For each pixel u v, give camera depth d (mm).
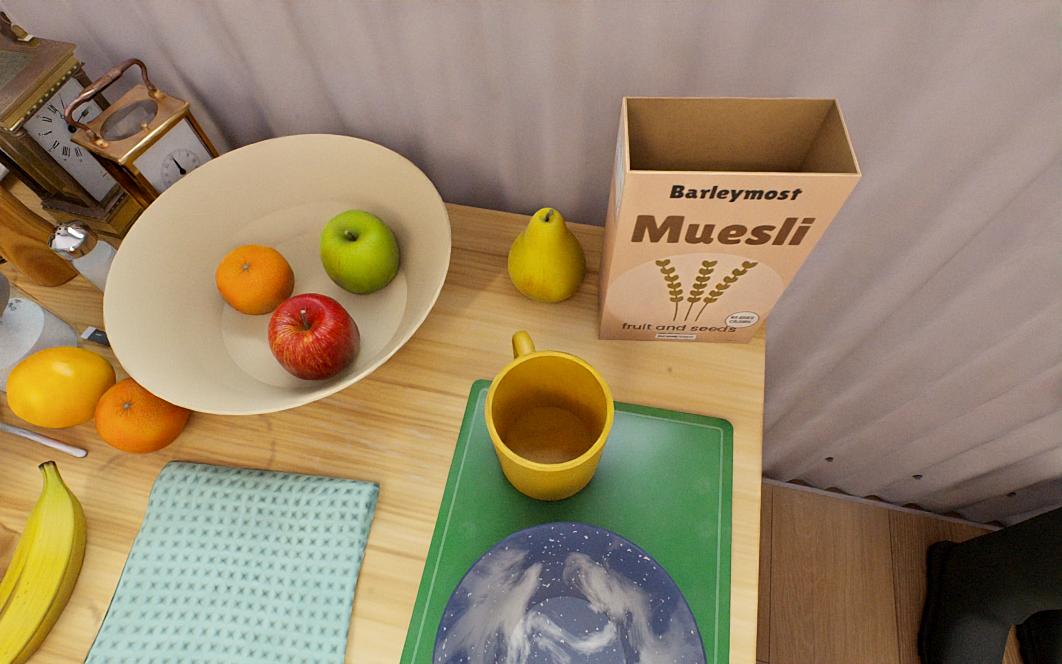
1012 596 868
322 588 395
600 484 423
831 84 411
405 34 440
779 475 1124
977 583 929
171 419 434
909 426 827
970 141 416
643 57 429
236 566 405
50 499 403
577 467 341
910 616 1038
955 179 442
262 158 505
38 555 382
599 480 425
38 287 536
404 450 447
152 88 475
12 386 415
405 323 476
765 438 989
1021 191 449
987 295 567
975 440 808
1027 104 379
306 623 385
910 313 600
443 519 415
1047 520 812
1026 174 439
